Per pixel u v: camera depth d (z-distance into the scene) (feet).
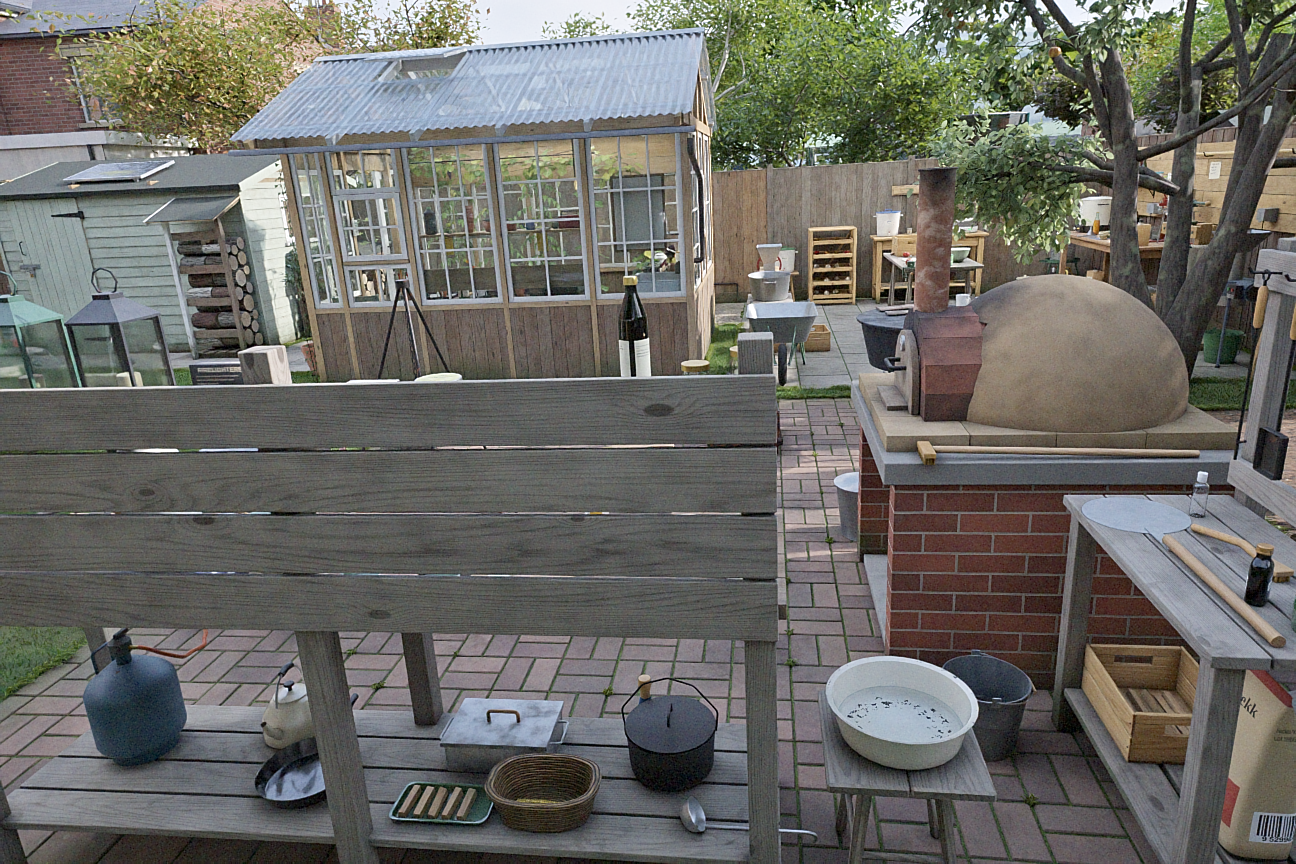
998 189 23.415
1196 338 21.219
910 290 27.933
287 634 11.890
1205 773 6.071
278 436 5.948
